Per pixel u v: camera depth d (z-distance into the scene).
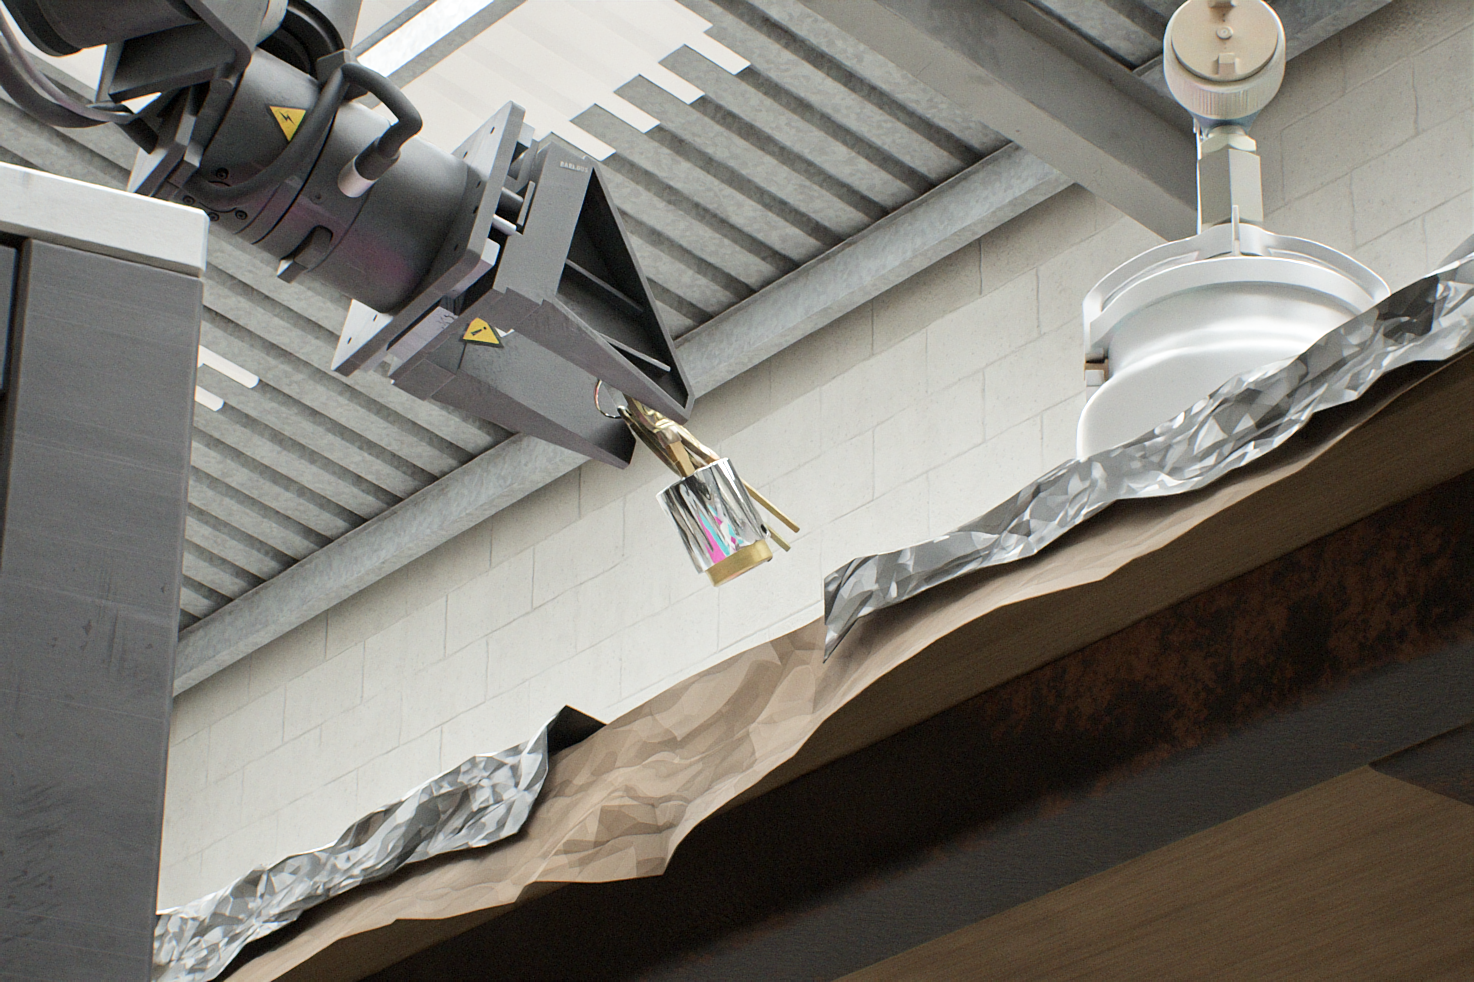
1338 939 1.232
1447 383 0.930
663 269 10.778
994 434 10.138
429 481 11.799
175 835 12.671
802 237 10.580
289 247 1.497
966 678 1.070
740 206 10.510
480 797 1.154
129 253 0.897
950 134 10.211
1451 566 0.956
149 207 0.903
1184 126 9.715
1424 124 9.269
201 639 12.577
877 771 1.098
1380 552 0.975
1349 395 0.923
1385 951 1.240
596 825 1.079
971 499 10.132
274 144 1.476
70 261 0.889
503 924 1.212
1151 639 1.029
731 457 10.971
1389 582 0.970
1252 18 1.283
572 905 1.188
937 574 1.024
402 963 1.248
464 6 9.864
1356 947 1.237
